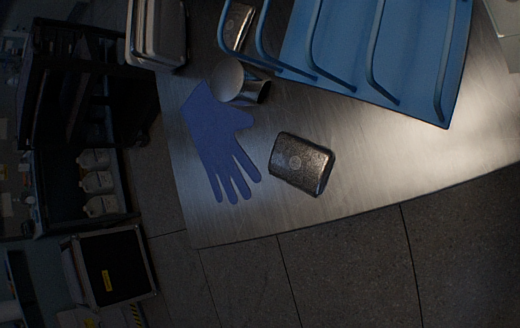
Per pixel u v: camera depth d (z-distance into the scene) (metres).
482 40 0.255
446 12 0.264
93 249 1.903
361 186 0.367
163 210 2.165
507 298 0.824
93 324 2.173
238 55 0.337
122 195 2.311
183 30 0.551
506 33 0.231
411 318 1.104
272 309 1.584
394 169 0.340
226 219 0.514
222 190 0.516
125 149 2.507
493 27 0.242
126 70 1.585
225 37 0.475
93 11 3.223
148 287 2.144
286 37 0.404
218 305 1.857
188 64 0.562
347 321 1.303
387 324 1.174
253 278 1.658
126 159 2.500
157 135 2.173
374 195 0.357
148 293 2.122
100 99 2.258
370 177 0.360
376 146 0.353
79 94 1.589
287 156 0.412
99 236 1.976
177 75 0.585
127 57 0.479
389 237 1.185
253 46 0.463
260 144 0.462
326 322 1.375
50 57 1.207
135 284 2.067
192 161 0.562
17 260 1.878
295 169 0.405
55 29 2.105
